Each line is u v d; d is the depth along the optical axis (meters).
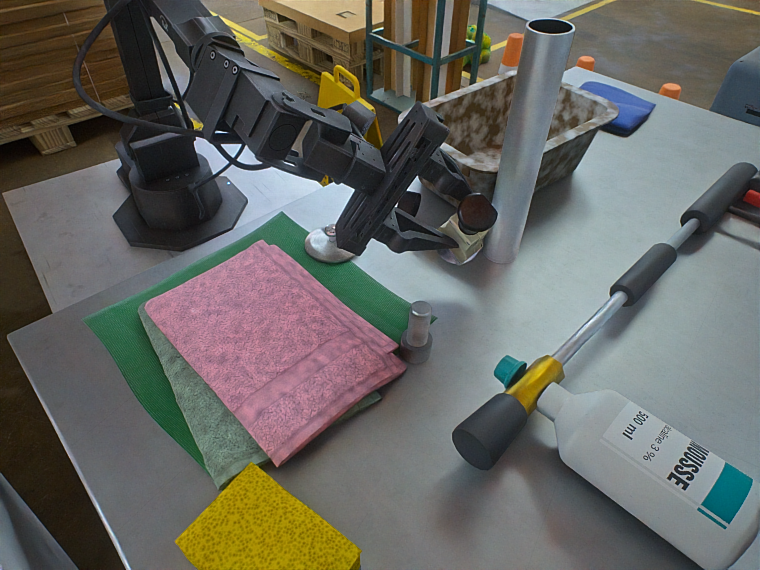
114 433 0.457
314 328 0.499
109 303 0.566
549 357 0.456
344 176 0.459
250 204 0.926
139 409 0.473
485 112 0.763
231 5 3.858
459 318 0.550
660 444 0.373
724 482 0.354
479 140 0.782
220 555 0.352
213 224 0.871
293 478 0.427
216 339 0.490
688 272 0.600
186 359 0.485
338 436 0.454
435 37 2.277
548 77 0.459
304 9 2.922
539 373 0.443
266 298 0.528
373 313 0.553
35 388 0.491
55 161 2.357
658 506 0.364
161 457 0.441
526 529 0.399
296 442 0.426
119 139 2.497
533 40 0.445
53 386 0.491
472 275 0.597
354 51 2.787
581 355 0.516
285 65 3.111
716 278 0.593
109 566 1.176
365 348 0.491
